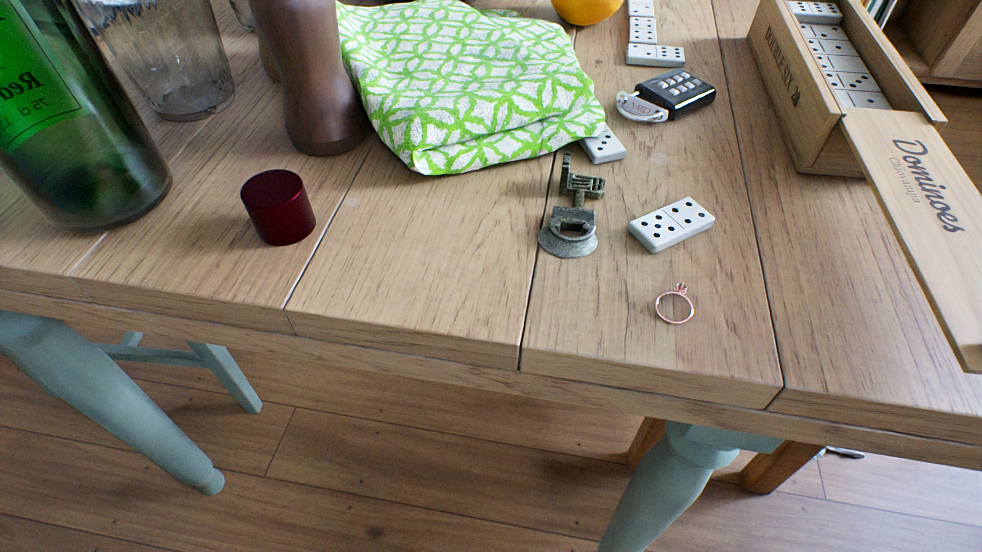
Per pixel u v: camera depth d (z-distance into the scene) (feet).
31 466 3.251
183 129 1.261
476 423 3.442
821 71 1.151
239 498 3.134
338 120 1.149
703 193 1.120
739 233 1.044
